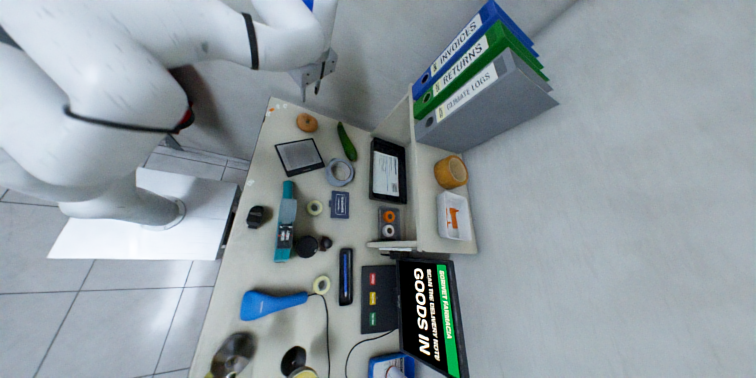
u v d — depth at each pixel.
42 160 0.184
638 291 0.305
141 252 0.576
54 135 0.190
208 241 0.659
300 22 0.291
